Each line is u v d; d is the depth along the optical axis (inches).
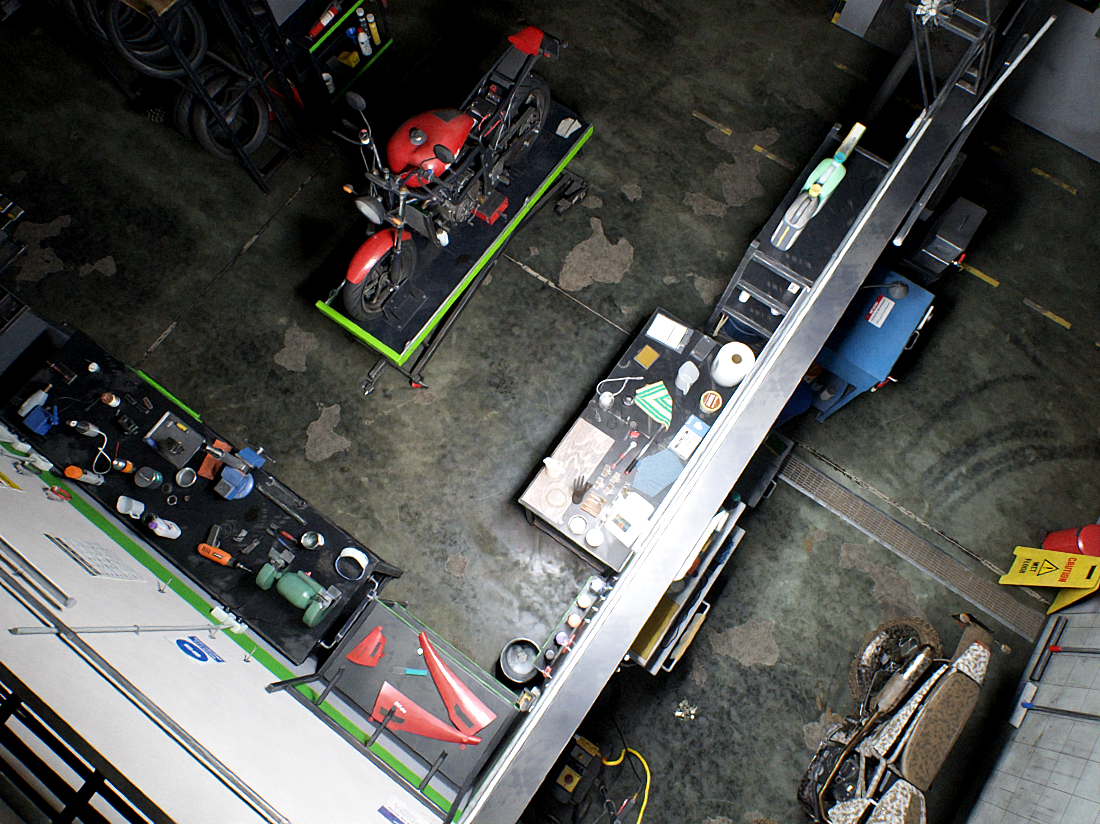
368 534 183.43
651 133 219.00
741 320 150.70
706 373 158.93
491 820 93.86
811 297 119.97
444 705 139.76
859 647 172.34
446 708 139.59
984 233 207.92
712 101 222.39
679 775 166.21
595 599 149.60
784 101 222.21
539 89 173.18
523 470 188.07
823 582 178.93
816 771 151.22
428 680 141.15
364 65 208.20
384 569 160.55
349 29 207.44
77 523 129.23
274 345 199.18
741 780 165.77
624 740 168.55
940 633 175.03
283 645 141.80
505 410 193.00
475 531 183.44
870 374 157.35
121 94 225.26
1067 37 192.07
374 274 163.87
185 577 145.06
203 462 152.47
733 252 206.62
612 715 170.21
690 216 210.26
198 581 144.77
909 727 139.20
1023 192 211.95
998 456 188.11
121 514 149.82
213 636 123.54
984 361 196.08
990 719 169.09
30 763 53.70
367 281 157.06
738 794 164.90
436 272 179.16
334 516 184.87
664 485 150.97
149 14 149.49
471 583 179.60
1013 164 214.89
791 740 168.21
